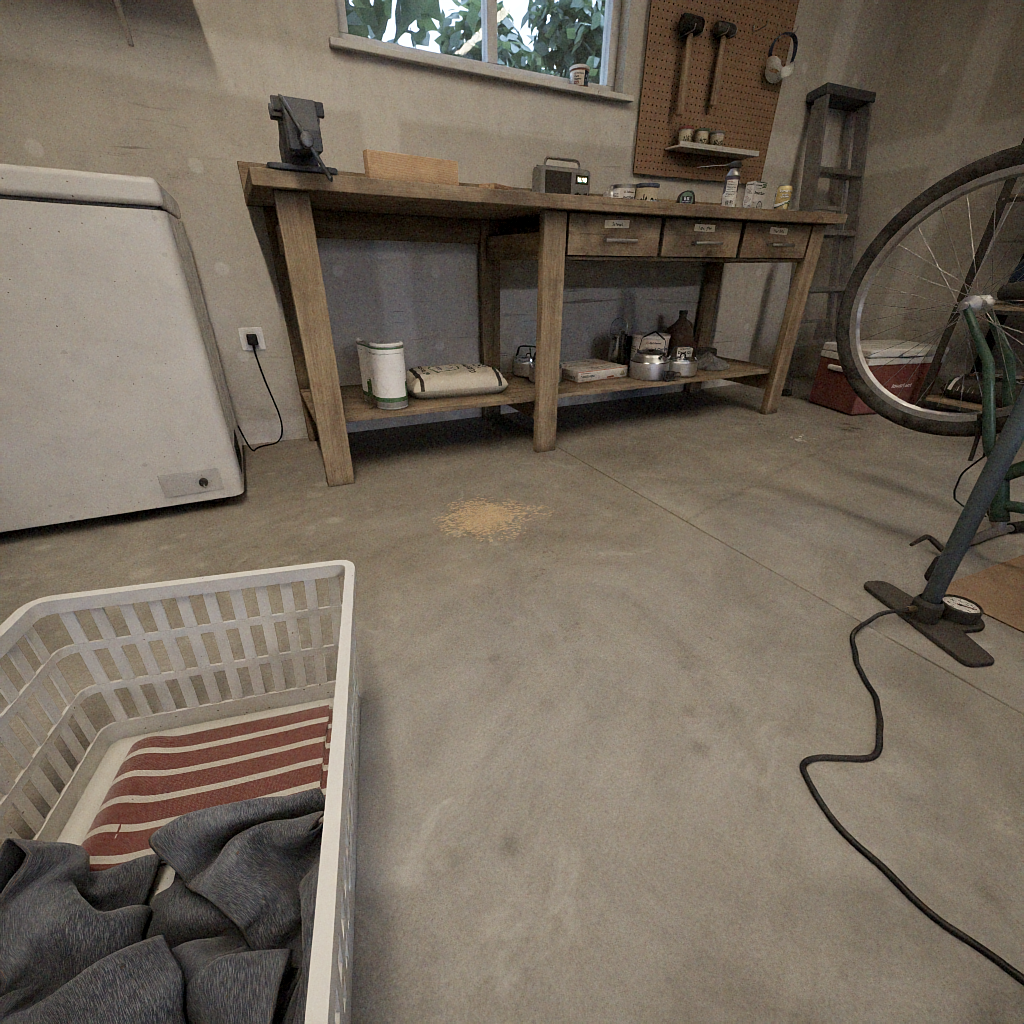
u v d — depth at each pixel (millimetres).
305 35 1678
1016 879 650
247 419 2059
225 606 1121
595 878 636
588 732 830
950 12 2572
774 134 2646
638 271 2609
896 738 833
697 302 2870
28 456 1285
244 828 615
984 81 2506
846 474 1879
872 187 2986
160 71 1567
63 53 1472
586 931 587
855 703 896
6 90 1454
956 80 2592
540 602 1146
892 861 663
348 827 576
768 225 2116
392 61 1805
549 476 1830
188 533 1416
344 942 487
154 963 490
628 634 1051
